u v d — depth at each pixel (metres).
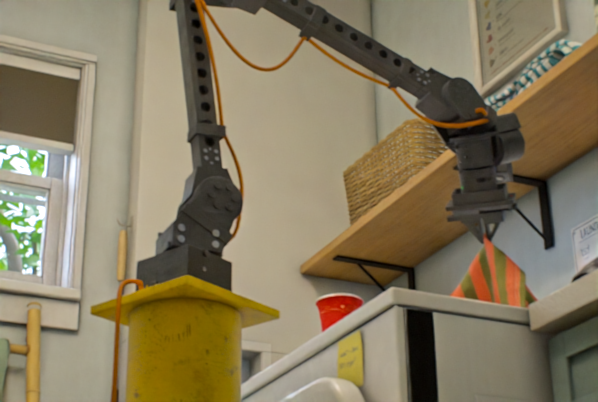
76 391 2.934
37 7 3.317
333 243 3.069
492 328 1.588
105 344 3.015
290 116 3.435
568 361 1.556
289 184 3.341
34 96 3.221
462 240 2.998
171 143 3.226
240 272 3.162
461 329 1.565
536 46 2.786
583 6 2.685
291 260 3.246
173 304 1.450
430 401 1.501
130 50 3.394
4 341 2.842
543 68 2.363
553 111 2.396
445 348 1.543
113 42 3.380
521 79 2.422
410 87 1.838
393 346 1.520
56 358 2.945
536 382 1.585
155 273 1.520
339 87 3.556
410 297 1.550
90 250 3.098
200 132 1.617
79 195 3.129
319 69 3.550
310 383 1.629
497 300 1.777
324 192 3.382
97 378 2.971
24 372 2.897
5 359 2.819
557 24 2.721
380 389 1.533
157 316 1.450
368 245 3.049
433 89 1.833
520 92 2.422
